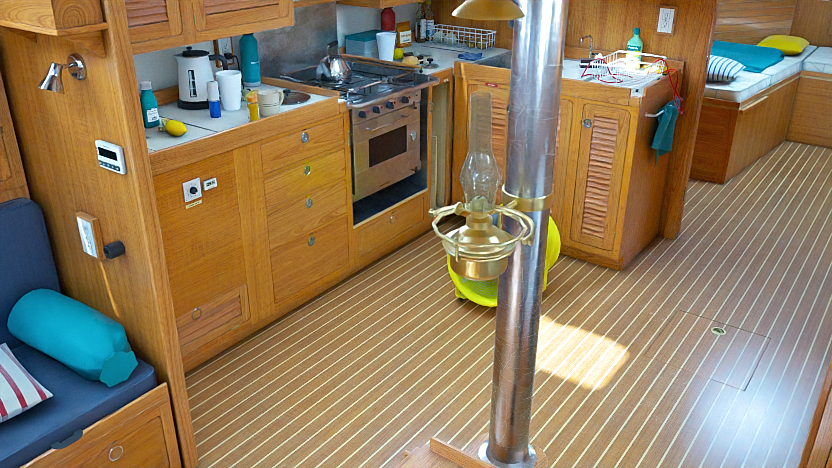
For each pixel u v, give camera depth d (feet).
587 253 12.151
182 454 7.616
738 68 15.368
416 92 11.666
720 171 15.421
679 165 12.464
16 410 6.246
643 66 12.215
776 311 10.766
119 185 6.517
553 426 8.433
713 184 15.469
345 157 10.533
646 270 11.929
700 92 11.850
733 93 14.778
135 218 6.550
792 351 9.823
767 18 19.038
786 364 9.550
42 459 6.215
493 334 10.188
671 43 11.864
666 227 12.997
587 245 11.852
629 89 10.520
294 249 10.138
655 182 12.205
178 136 8.716
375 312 10.710
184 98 9.794
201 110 9.779
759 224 13.605
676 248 12.672
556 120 3.588
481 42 13.376
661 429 8.387
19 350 7.383
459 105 12.390
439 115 12.655
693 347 9.910
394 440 8.209
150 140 8.595
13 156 7.283
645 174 11.620
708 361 9.613
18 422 6.353
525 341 4.076
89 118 6.427
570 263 12.146
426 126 12.098
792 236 13.132
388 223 11.866
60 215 7.423
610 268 11.989
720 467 7.829
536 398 8.900
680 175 12.514
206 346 9.233
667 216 12.913
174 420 7.494
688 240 12.966
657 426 8.435
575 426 8.434
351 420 8.518
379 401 8.839
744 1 18.539
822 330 10.298
